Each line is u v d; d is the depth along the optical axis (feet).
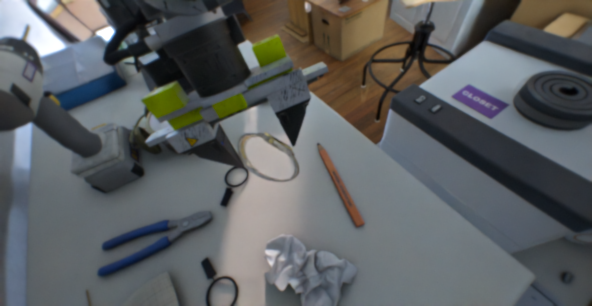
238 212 1.260
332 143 1.456
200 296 1.045
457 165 1.202
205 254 1.150
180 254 1.164
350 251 1.084
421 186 1.227
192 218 1.223
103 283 1.127
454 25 5.060
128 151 1.441
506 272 0.968
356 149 1.409
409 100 1.298
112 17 1.297
